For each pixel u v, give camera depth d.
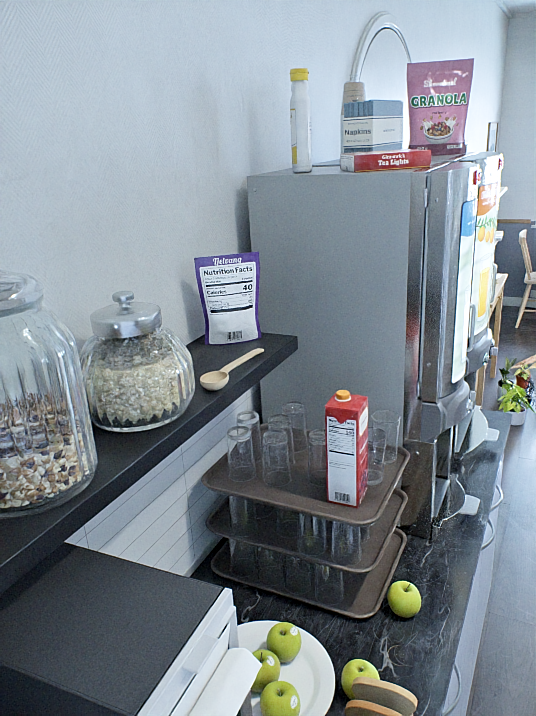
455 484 1.595
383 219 1.232
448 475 1.624
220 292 1.219
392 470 1.321
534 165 5.649
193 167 1.227
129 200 1.062
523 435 3.655
